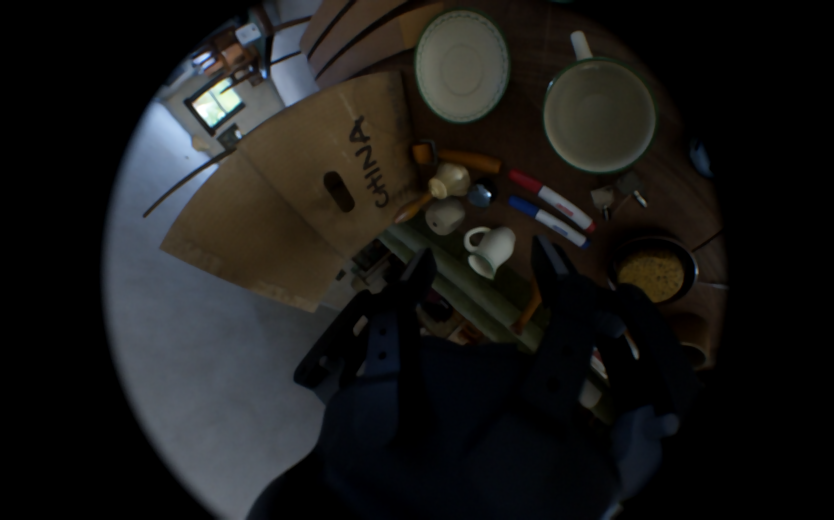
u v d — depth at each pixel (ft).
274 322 5.086
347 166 0.683
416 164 0.987
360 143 0.636
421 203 0.809
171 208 1.923
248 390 2.288
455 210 0.982
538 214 0.577
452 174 0.783
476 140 0.577
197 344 1.715
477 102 0.401
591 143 0.231
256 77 4.051
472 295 1.588
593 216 0.396
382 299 0.238
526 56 0.176
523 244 0.833
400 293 0.234
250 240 0.489
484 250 0.802
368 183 0.847
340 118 0.485
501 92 0.304
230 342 2.699
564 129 0.258
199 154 4.019
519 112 0.351
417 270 0.285
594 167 0.221
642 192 0.182
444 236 1.647
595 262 0.490
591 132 0.218
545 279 0.185
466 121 0.485
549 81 0.201
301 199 0.627
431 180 0.816
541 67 0.180
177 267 1.894
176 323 1.387
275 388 3.062
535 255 0.231
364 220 1.025
